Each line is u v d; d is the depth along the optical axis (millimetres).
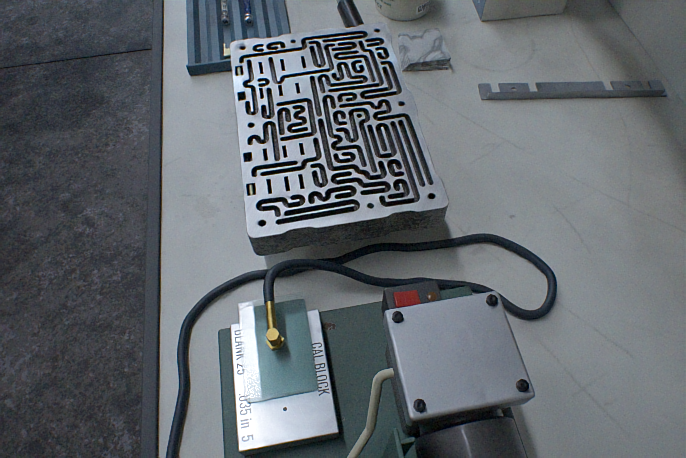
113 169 1721
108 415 1301
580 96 597
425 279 470
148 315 458
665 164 546
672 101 595
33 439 1273
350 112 503
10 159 1750
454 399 317
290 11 693
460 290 451
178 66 638
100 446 1263
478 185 535
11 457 1252
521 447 329
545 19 676
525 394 318
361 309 443
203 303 461
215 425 413
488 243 498
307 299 470
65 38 2083
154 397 420
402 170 459
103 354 1385
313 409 378
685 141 563
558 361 437
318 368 394
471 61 635
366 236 456
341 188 454
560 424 410
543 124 579
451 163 551
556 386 426
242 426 373
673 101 595
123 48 2045
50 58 2020
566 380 428
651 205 519
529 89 605
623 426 408
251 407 380
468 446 314
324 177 466
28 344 1403
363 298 470
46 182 1696
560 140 566
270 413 377
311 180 455
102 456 1251
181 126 585
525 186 534
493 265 486
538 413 414
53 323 1434
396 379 341
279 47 549
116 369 1363
